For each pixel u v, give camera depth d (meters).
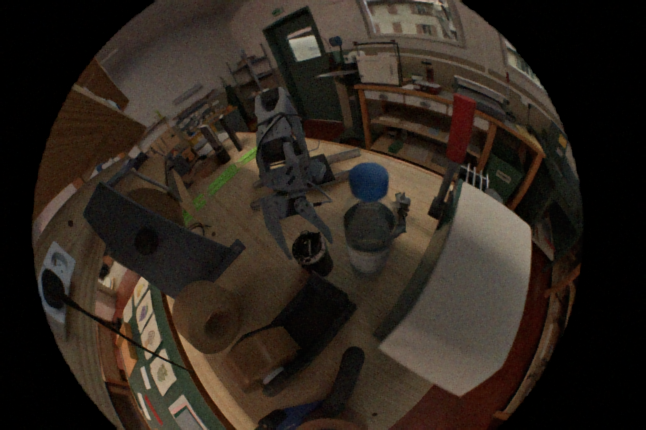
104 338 0.575
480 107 0.517
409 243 0.294
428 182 0.354
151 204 0.239
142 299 0.431
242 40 1.632
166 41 0.757
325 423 0.124
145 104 1.384
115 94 0.225
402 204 0.253
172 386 0.220
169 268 0.289
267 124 0.238
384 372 0.186
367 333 0.234
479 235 0.092
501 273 0.069
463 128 0.095
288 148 0.221
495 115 0.447
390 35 0.771
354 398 0.173
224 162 0.744
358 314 0.256
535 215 0.417
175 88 1.634
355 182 0.128
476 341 0.056
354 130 2.039
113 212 0.157
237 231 0.448
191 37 1.050
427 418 0.388
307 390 0.200
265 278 0.345
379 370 0.191
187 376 0.240
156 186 0.246
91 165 0.178
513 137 0.577
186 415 0.158
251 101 2.858
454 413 0.298
